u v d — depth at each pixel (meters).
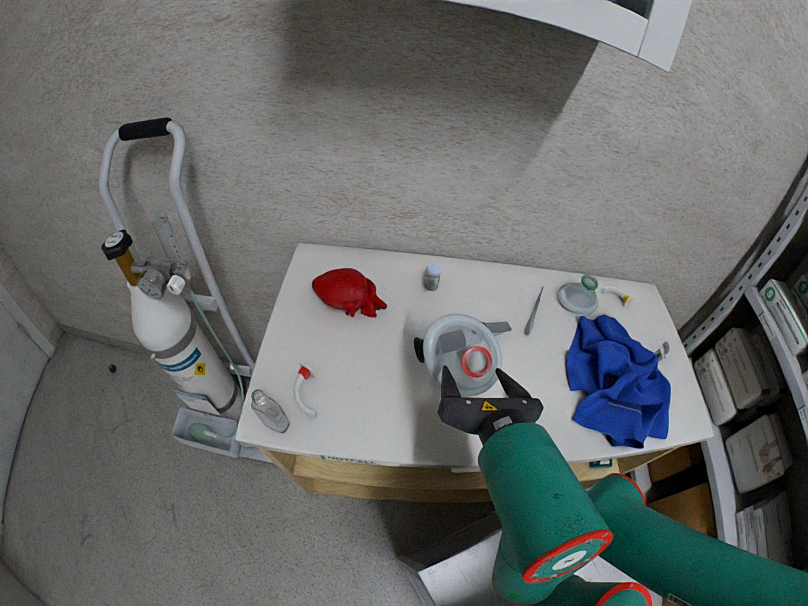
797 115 0.369
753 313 0.927
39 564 0.415
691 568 0.161
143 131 0.444
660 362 0.643
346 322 0.628
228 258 0.802
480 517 1.042
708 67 0.384
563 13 0.247
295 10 0.392
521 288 0.740
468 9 0.397
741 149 0.488
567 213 0.678
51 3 0.211
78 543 0.607
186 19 0.368
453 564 0.473
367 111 0.534
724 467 0.682
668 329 0.713
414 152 0.594
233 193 0.656
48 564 0.449
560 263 0.788
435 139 0.573
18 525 0.469
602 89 0.471
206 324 1.035
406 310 0.663
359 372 0.564
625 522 0.254
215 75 0.460
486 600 0.426
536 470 0.253
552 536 0.194
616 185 0.614
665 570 0.181
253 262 0.812
